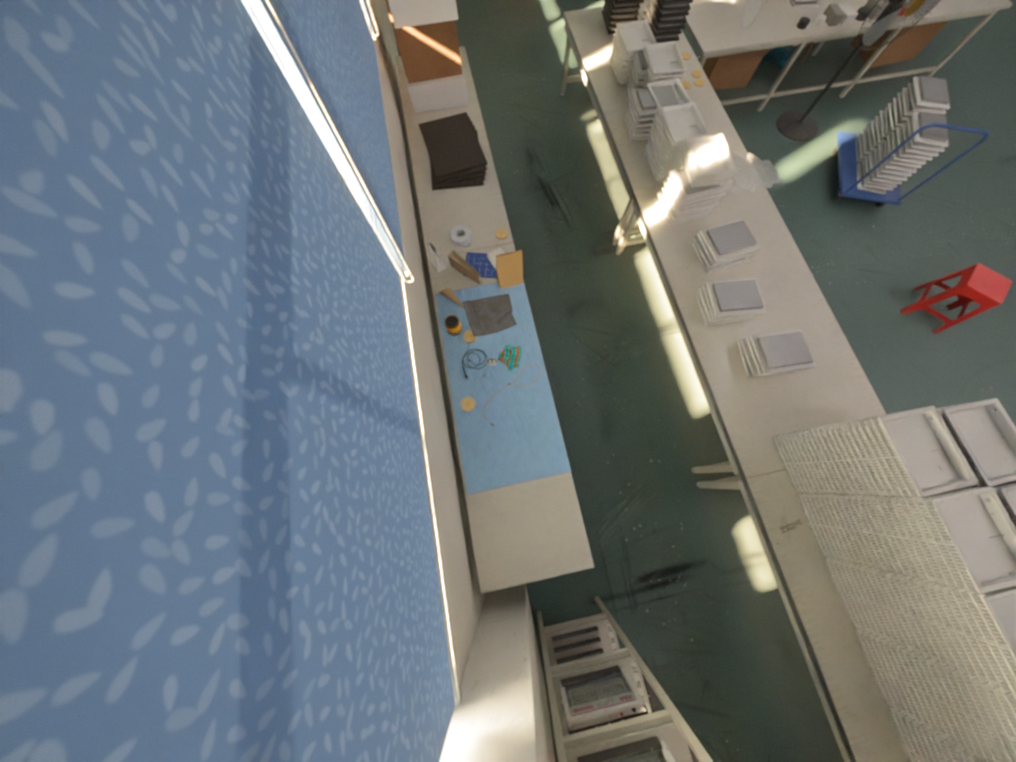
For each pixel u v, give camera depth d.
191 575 0.329
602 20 3.320
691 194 2.373
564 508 2.042
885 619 1.666
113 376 0.297
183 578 0.321
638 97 2.689
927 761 1.601
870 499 1.618
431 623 0.983
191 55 0.476
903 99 3.109
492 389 2.256
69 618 0.239
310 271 0.692
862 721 1.742
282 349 0.546
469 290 2.470
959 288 2.804
